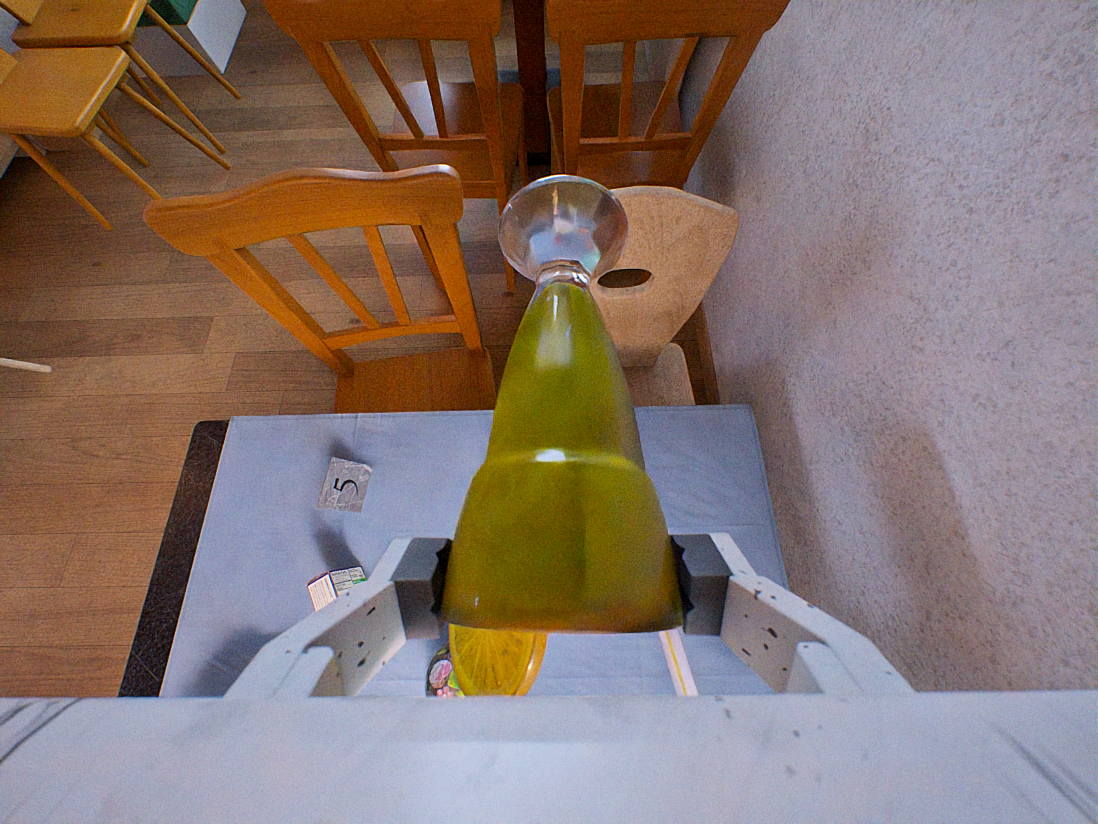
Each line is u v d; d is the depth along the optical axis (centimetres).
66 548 121.0
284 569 47.8
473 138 94.4
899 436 60.1
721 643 44.2
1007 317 45.4
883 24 61.0
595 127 112.4
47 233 162.6
